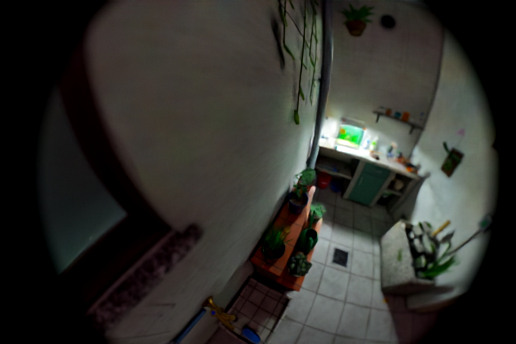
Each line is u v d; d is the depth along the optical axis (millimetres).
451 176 411
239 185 297
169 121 114
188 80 113
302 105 612
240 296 565
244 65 180
